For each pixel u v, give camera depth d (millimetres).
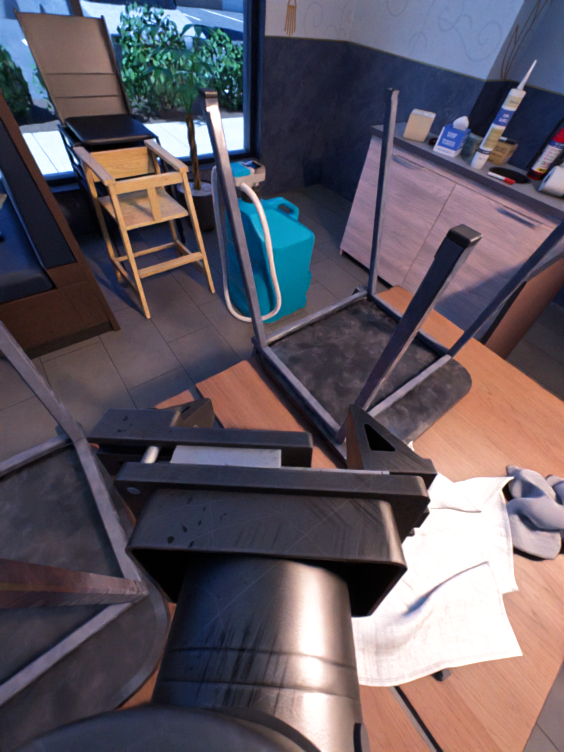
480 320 624
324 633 72
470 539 516
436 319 870
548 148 1374
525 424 678
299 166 2937
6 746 316
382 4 2106
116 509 465
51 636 371
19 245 1341
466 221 1573
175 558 119
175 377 1546
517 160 2142
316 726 59
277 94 2345
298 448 105
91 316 1532
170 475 94
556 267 1064
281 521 86
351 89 2534
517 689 408
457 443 629
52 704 337
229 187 467
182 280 2021
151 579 100
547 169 1419
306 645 68
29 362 416
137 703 365
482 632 440
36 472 485
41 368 1494
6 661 354
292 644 68
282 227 1426
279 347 699
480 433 650
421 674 404
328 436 576
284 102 2420
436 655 415
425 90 2121
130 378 1514
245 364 696
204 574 82
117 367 1545
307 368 669
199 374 1574
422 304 276
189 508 89
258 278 1557
